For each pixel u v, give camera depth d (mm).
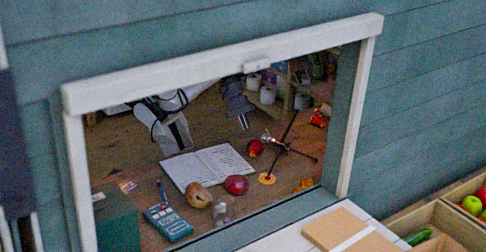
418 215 1985
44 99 1068
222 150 2171
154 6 1112
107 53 1099
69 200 1186
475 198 2114
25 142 1081
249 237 1624
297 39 1313
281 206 1754
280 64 3765
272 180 2022
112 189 1609
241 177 1924
